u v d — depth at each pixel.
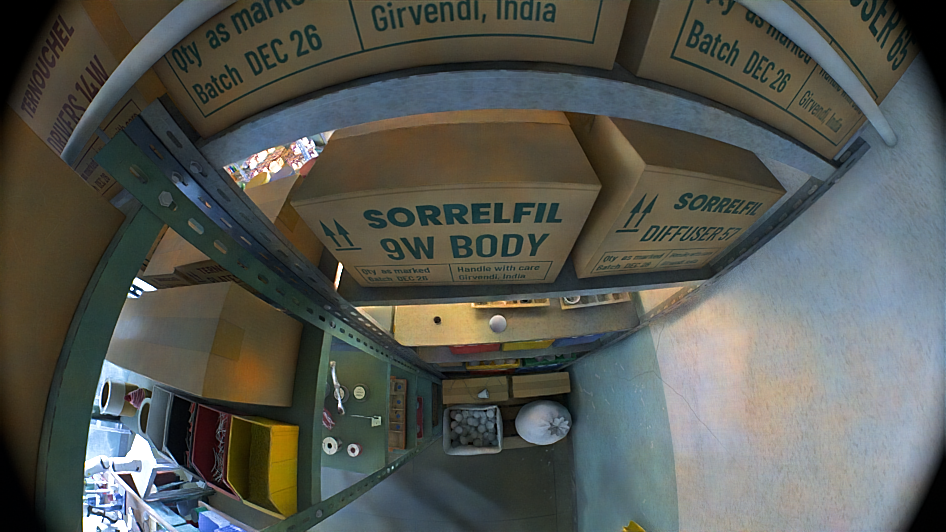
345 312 0.492
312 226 0.295
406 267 0.395
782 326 0.273
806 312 0.222
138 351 0.200
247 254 0.242
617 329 0.774
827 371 0.166
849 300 0.140
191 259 0.326
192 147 0.127
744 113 0.136
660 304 0.668
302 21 0.092
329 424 0.622
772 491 0.201
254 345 0.291
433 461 1.518
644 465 0.673
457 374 1.723
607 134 0.282
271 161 1.874
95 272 0.071
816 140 0.121
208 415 0.283
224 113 0.126
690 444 0.483
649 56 0.122
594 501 1.000
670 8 0.086
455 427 1.363
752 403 0.319
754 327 0.343
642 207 0.280
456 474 1.469
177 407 0.270
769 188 0.220
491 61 0.140
